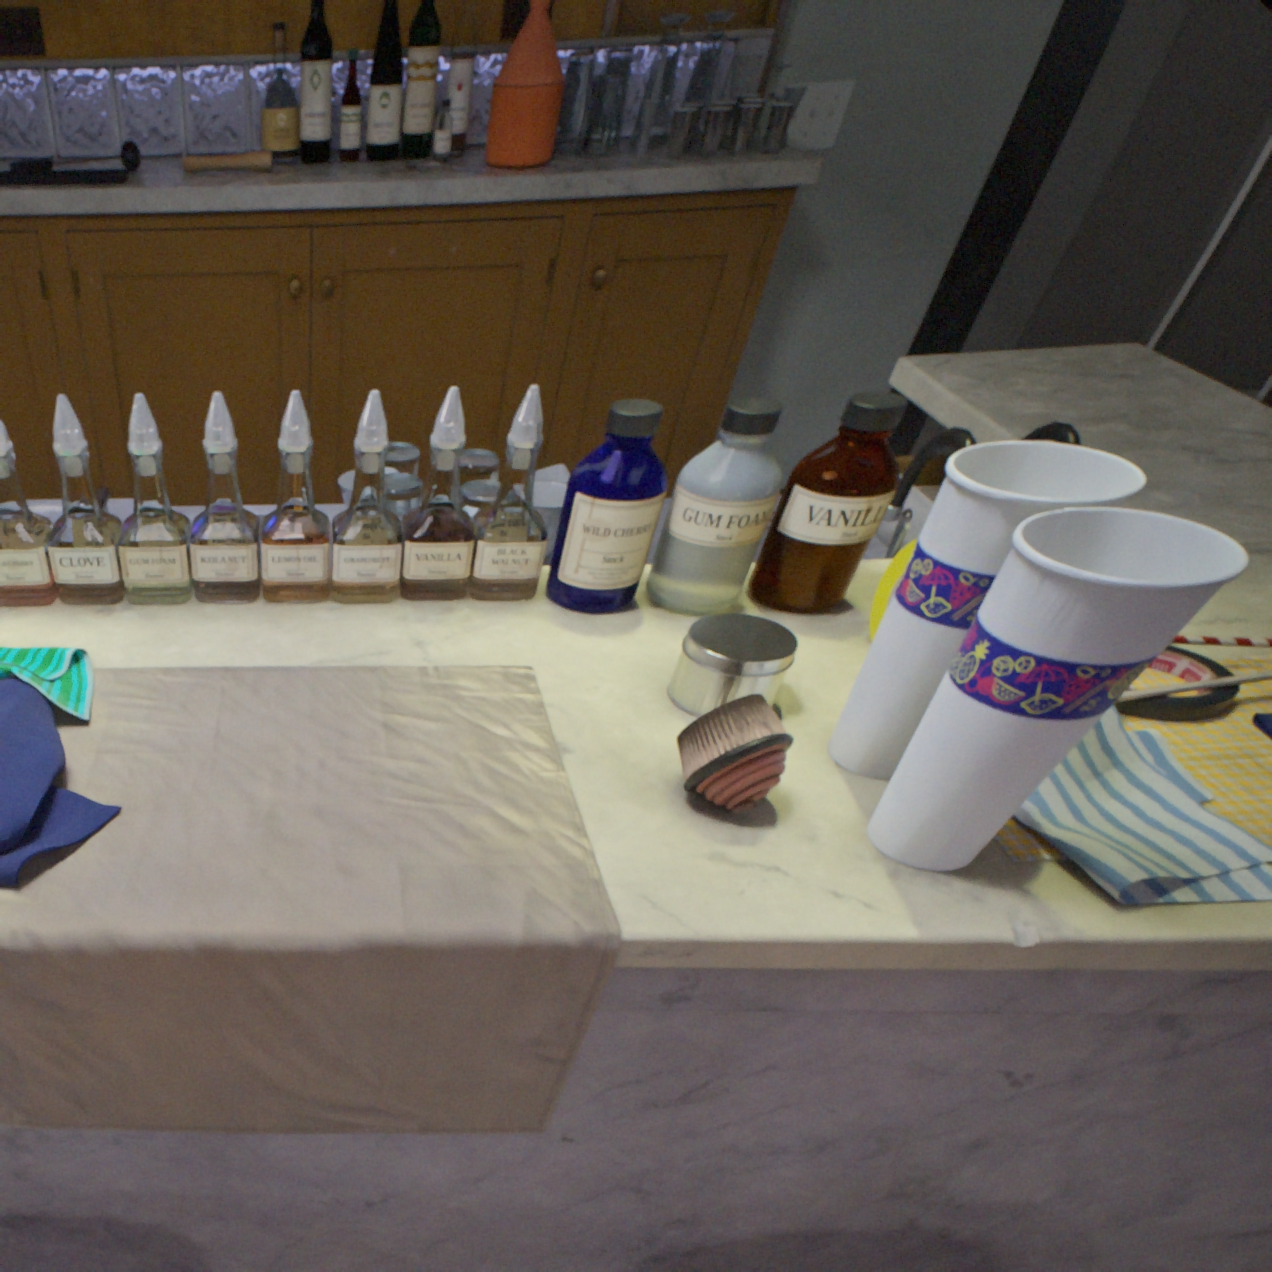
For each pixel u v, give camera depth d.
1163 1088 0.669
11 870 0.543
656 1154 0.761
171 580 0.770
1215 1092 0.670
